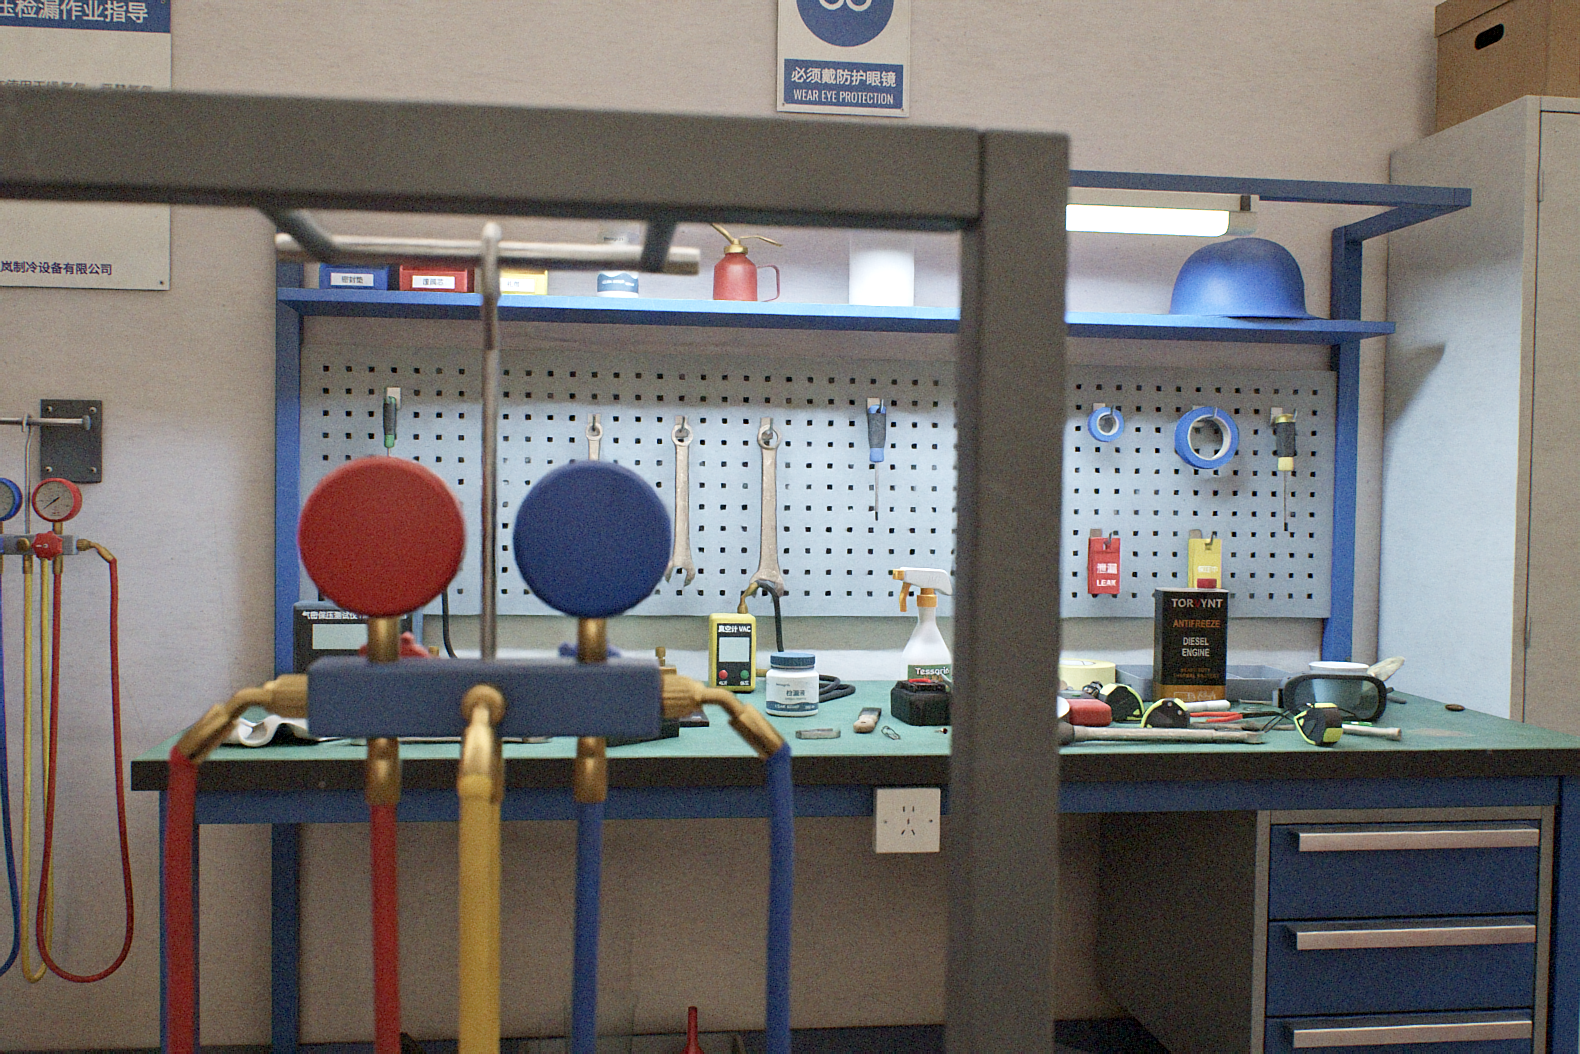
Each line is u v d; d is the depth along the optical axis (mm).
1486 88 2598
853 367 2654
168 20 2516
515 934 2650
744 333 2665
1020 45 2711
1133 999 2518
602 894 2667
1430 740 2118
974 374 473
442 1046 2588
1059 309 472
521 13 2597
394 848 649
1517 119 2412
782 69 2650
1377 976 2089
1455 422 2582
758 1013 2710
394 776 645
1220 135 2765
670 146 455
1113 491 2722
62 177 433
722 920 2696
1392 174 2795
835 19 2659
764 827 2700
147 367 2538
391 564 632
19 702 2530
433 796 1913
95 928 2558
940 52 2693
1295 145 2784
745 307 2420
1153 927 2433
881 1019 2740
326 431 2542
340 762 1864
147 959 2571
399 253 634
